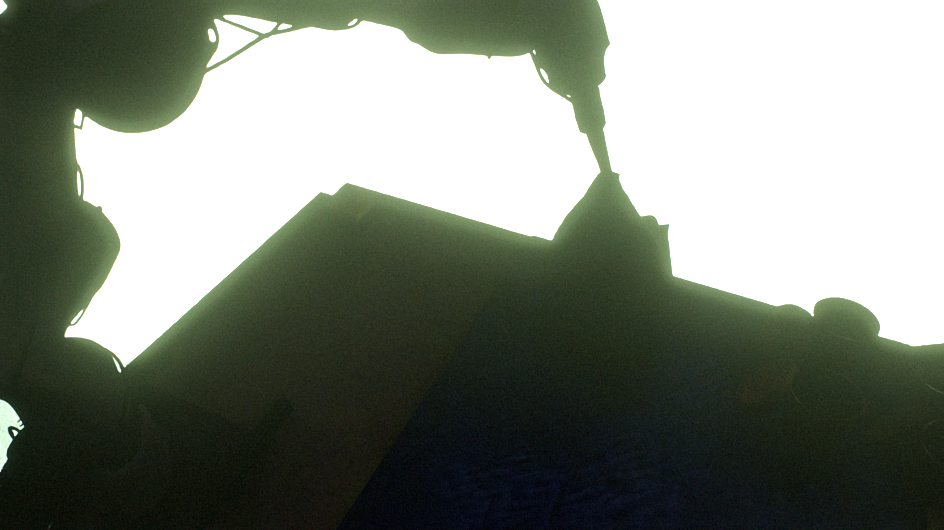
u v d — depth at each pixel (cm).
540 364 118.6
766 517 98.6
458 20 79.7
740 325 126.3
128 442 88.7
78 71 52.3
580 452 105.9
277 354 119.2
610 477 102.8
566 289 126.6
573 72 82.7
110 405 84.9
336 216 141.9
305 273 134.5
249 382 114.6
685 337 123.9
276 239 142.3
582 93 89.3
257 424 108.6
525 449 106.1
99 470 87.7
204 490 97.1
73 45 52.1
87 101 53.8
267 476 101.9
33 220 64.3
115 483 89.9
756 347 122.4
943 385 112.9
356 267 136.0
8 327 68.8
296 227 145.3
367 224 144.9
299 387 114.1
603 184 101.3
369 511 98.1
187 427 104.7
